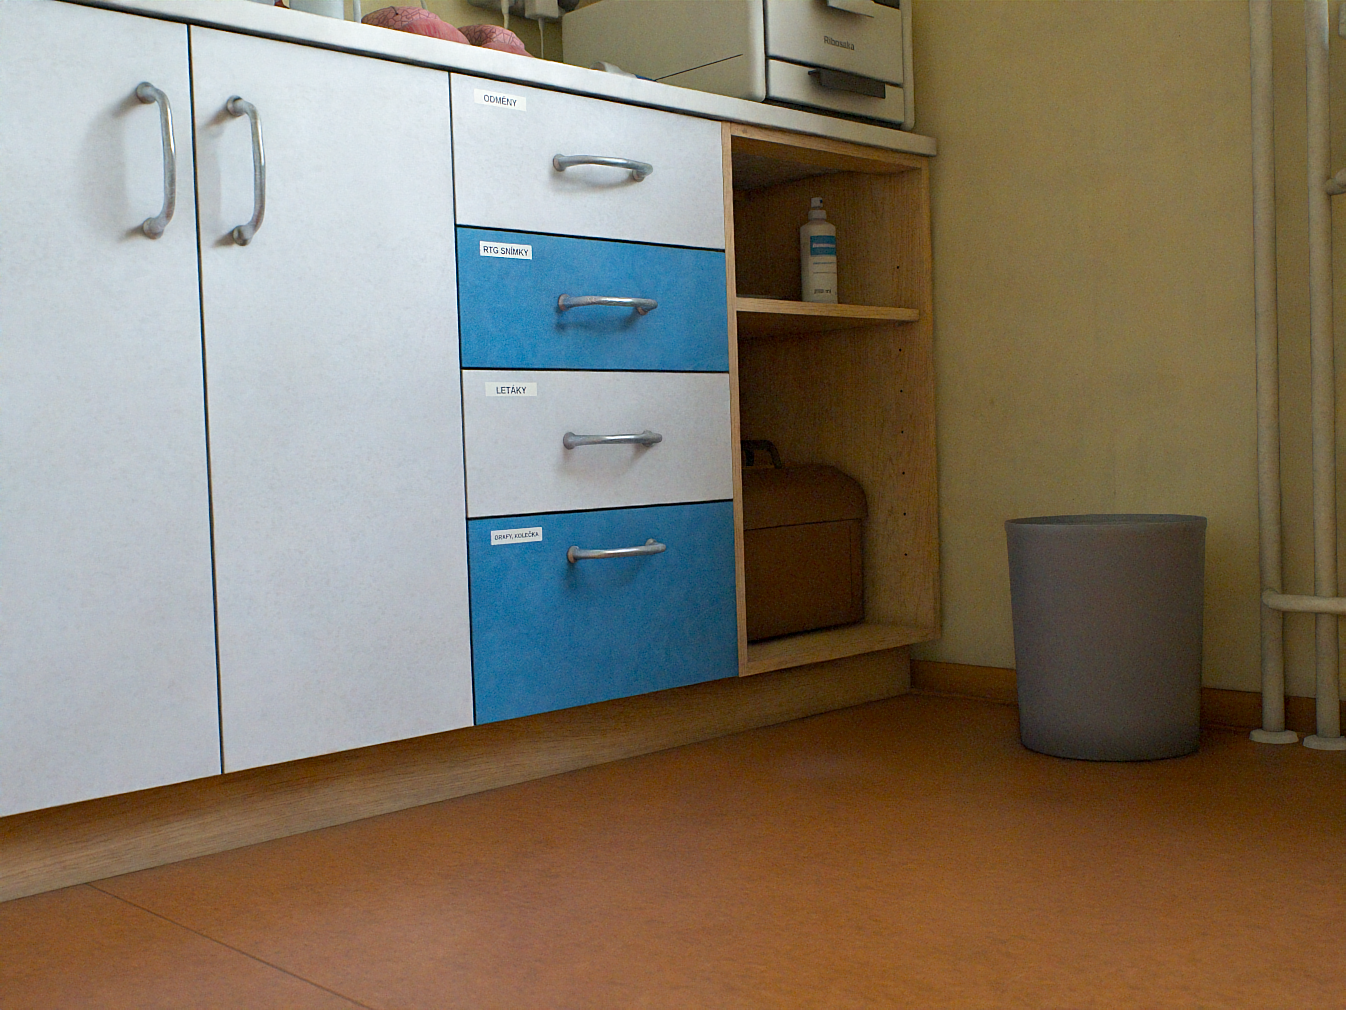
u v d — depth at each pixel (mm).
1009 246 2239
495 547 1728
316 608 1565
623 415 1866
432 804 1733
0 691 1341
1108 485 2143
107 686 1409
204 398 1483
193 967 1204
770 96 2058
